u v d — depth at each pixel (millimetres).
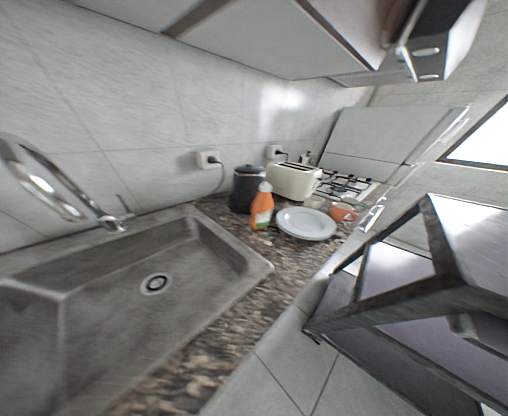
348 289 972
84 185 413
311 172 620
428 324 469
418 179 1324
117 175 448
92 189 430
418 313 317
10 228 371
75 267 419
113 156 415
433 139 822
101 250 440
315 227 521
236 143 658
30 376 266
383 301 378
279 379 722
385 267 655
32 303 354
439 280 279
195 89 444
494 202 1110
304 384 713
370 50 389
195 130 514
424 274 633
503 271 267
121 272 506
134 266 529
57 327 363
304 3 226
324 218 556
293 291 336
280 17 258
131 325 381
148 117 413
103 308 410
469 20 393
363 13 301
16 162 187
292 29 289
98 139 377
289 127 823
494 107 956
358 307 462
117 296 439
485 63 880
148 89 381
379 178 1079
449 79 983
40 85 284
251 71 516
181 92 427
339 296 929
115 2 246
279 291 334
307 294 1092
